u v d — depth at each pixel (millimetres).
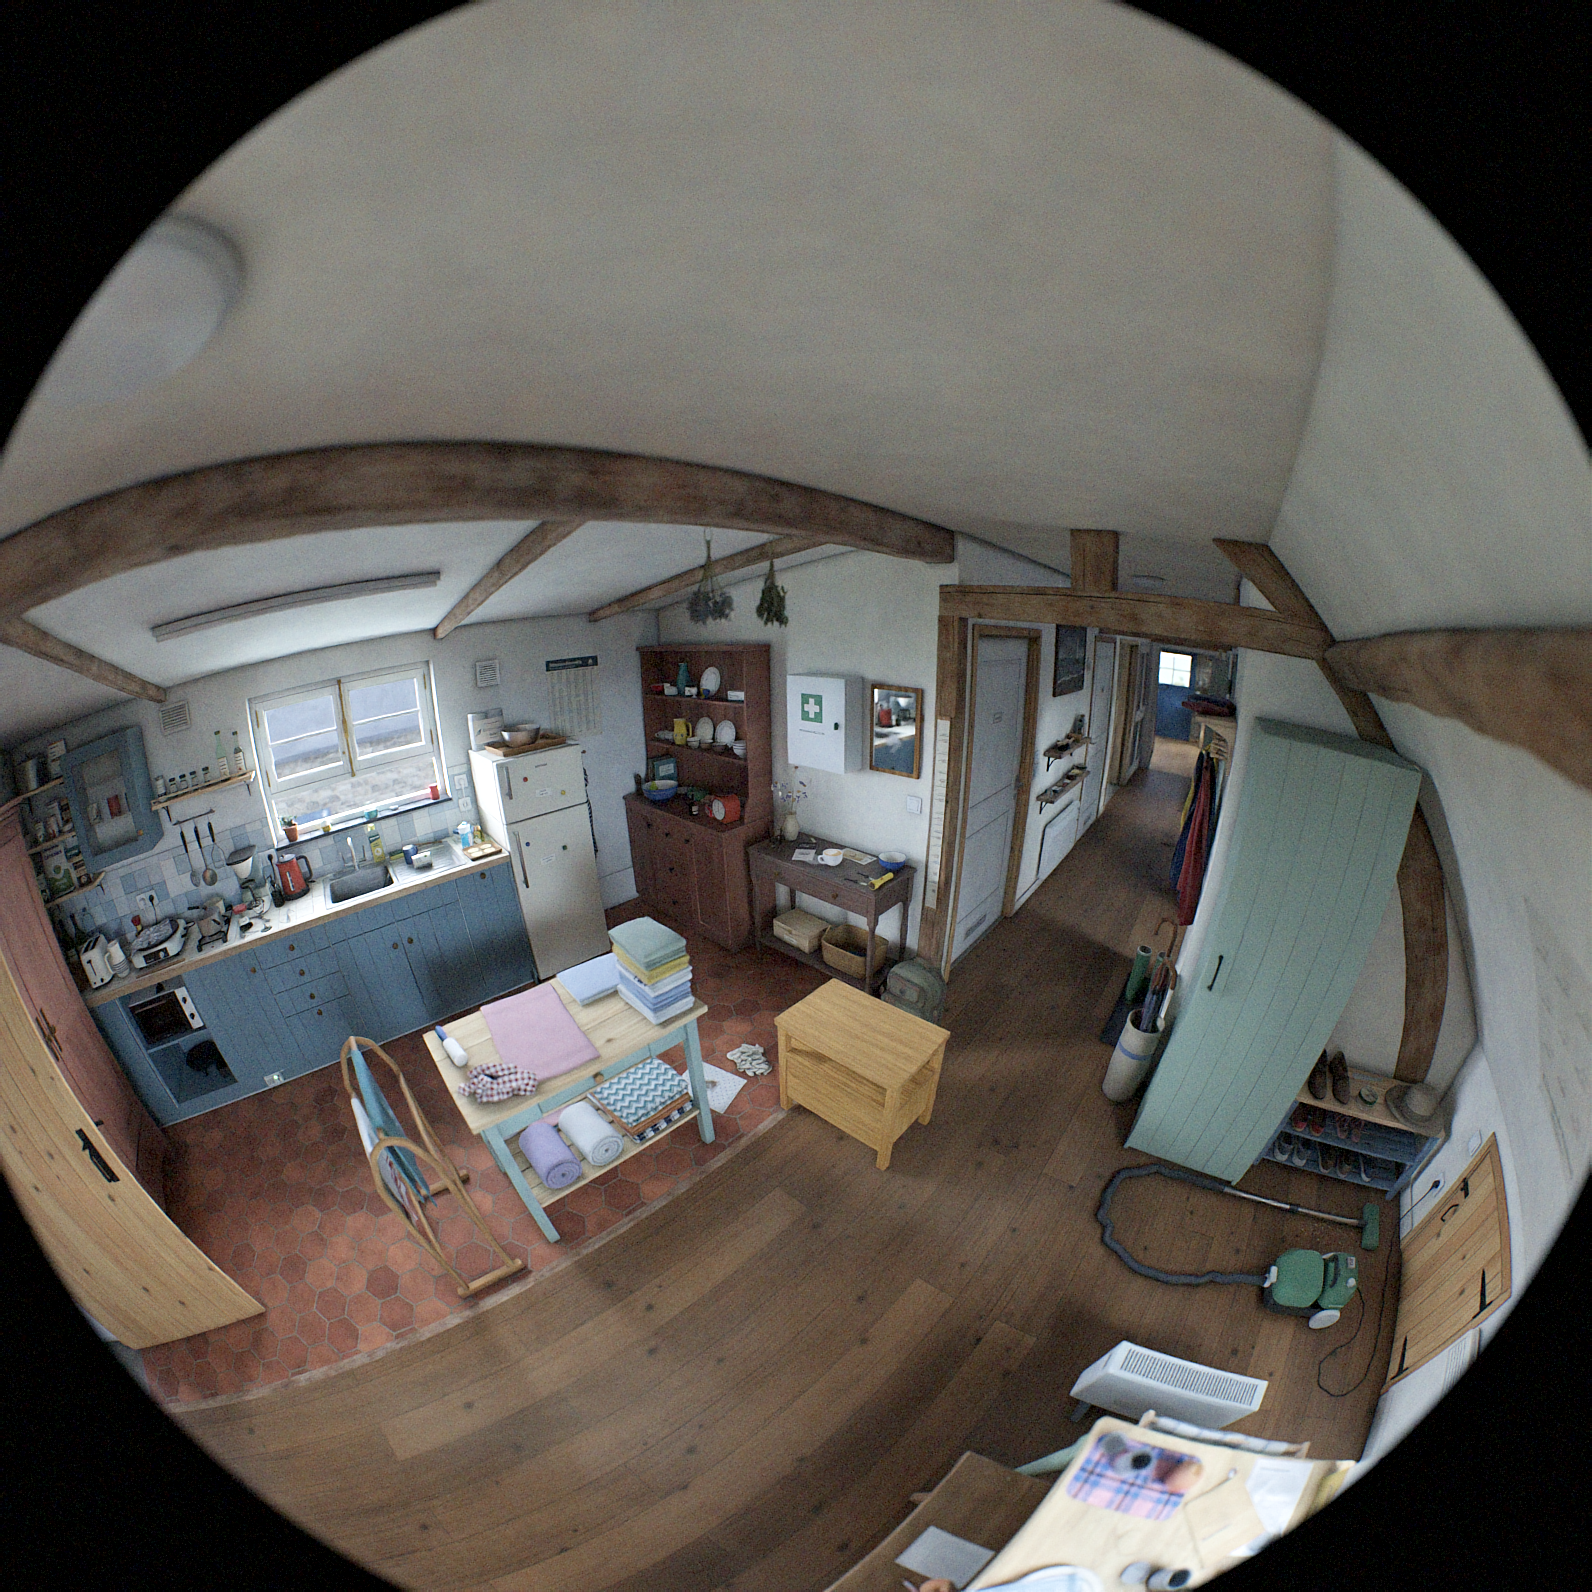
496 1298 1278
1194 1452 333
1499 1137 519
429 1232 1321
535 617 3255
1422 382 169
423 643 2745
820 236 375
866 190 291
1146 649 7182
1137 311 413
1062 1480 397
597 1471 724
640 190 274
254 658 1885
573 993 1915
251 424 429
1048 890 4319
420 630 2694
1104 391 678
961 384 763
